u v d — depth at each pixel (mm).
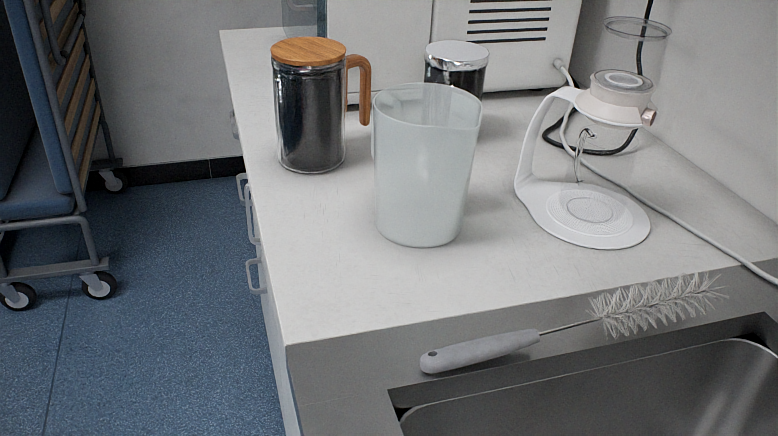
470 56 825
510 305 609
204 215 2255
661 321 596
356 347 555
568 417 619
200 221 2222
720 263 678
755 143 771
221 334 1757
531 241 701
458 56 823
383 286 627
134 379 1607
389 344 559
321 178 801
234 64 1136
